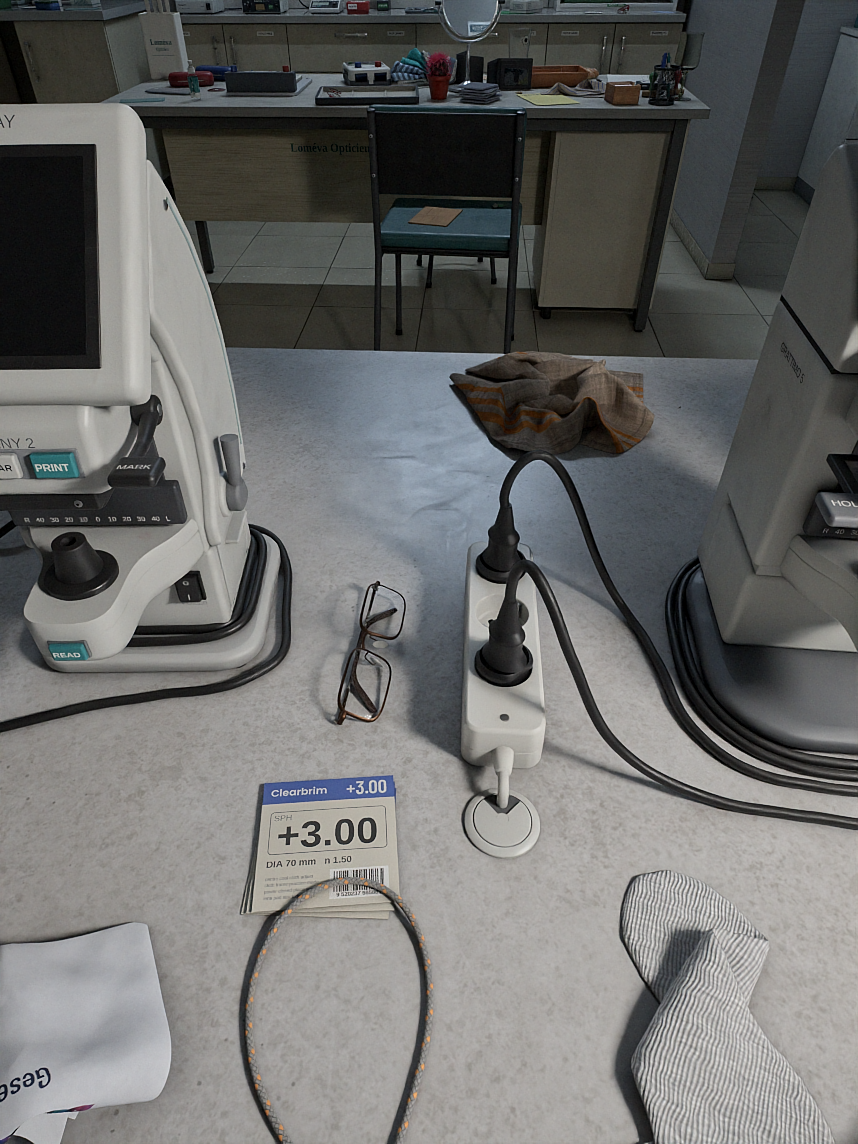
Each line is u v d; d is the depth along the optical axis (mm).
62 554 425
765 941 396
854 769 487
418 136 1988
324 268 3391
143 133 346
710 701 523
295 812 465
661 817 465
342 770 493
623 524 693
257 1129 346
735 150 2960
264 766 496
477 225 2258
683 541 673
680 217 3703
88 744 510
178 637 549
